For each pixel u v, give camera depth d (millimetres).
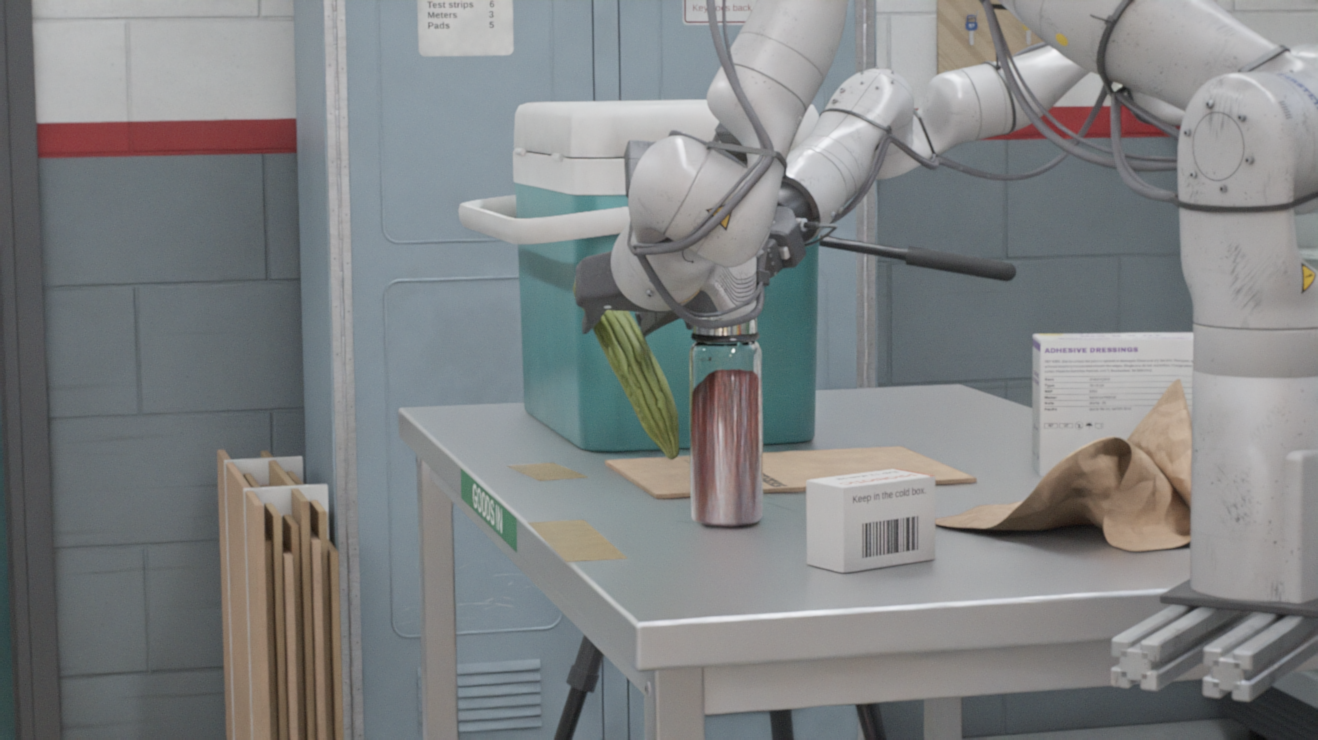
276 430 4518
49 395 4421
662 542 2067
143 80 4400
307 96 4263
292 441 4527
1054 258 4822
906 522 1959
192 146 4431
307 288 4384
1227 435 1632
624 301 2050
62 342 4416
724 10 1844
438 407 2920
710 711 1814
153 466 4475
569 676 3585
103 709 4501
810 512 1955
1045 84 2487
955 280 4781
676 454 2158
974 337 4802
